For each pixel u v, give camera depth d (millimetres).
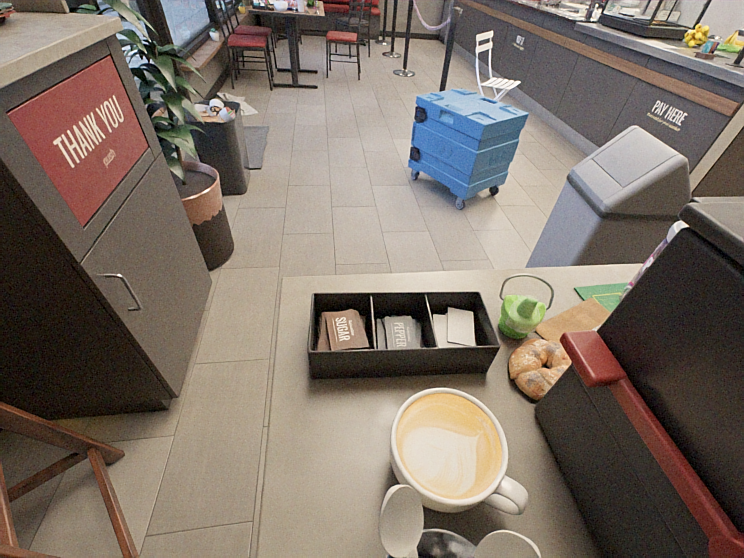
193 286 1428
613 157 1428
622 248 1488
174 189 1292
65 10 927
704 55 2329
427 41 7084
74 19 889
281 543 305
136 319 1000
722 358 205
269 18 6285
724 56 2473
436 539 250
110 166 921
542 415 389
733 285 198
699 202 234
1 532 629
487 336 441
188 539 1033
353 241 2130
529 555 202
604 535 305
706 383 215
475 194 2664
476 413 339
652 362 250
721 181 2532
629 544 279
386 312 483
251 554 1019
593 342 287
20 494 972
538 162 3188
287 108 3696
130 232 992
